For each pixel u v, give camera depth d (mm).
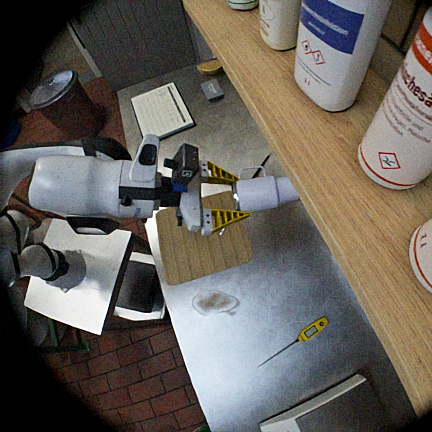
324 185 275
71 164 285
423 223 243
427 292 222
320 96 306
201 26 430
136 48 1873
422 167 218
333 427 479
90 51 1729
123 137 2103
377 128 229
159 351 1389
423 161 210
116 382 1304
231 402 568
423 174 232
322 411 496
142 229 1727
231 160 879
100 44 1716
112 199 306
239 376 595
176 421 1220
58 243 934
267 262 721
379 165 247
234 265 717
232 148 902
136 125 967
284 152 295
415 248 222
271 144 321
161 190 340
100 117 2135
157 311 1353
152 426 1199
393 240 246
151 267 1363
